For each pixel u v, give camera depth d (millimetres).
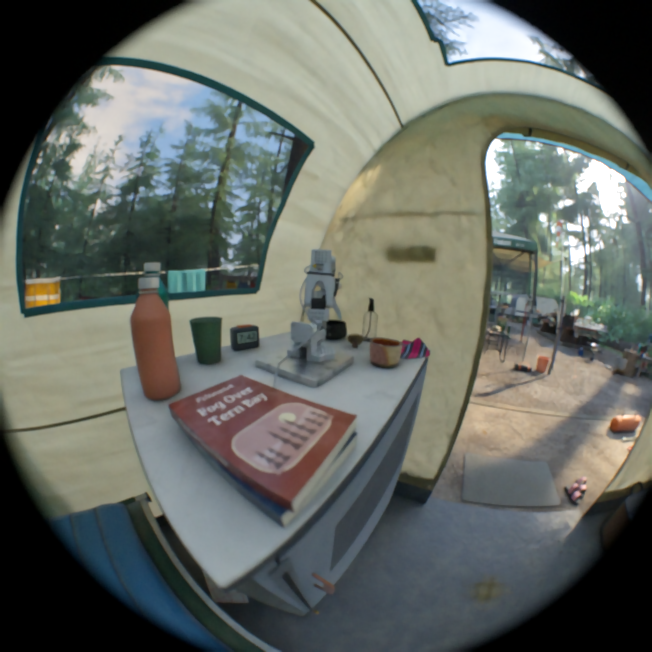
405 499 819
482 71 253
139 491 369
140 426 171
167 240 380
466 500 728
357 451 207
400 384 380
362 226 802
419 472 783
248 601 222
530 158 10998
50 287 141
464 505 700
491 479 822
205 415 183
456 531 555
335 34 174
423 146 605
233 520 104
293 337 440
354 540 310
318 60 249
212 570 53
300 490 115
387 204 736
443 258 655
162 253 383
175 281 441
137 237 310
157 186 289
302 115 406
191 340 550
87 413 258
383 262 780
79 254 194
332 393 340
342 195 816
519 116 340
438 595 243
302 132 454
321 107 409
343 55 252
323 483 155
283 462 141
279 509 110
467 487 817
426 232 676
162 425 190
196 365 390
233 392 240
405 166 667
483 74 267
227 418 186
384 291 795
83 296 232
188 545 65
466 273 622
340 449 180
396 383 385
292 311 963
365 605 260
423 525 638
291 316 969
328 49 222
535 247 2227
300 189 626
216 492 127
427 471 759
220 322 418
